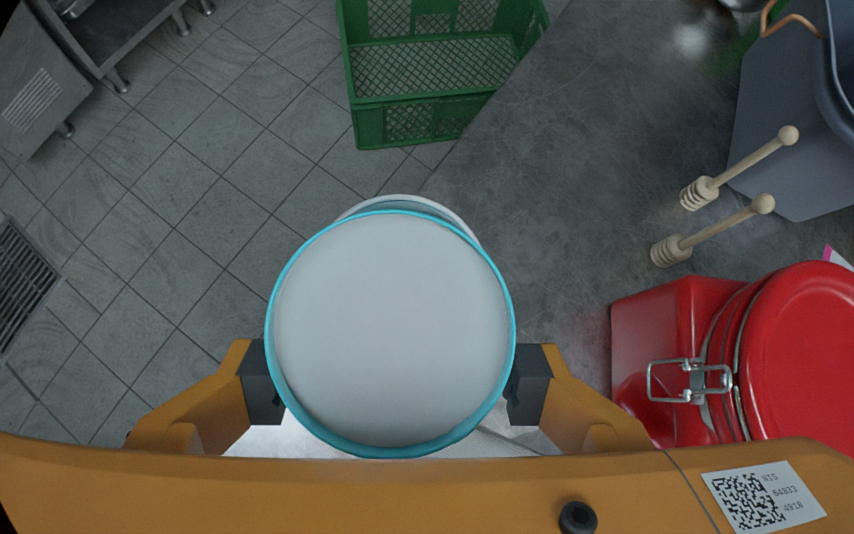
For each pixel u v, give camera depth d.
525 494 0.071
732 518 0.067
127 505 0.062
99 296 1.104
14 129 0.967
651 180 0.349
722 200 0.354
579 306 0.314
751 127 0.338
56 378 1.035
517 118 0.348
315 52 1.374
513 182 0.333
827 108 0.234
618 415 0.100
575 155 0.346
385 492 0.070
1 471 0.060
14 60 0.851
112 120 1.232
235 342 0.114
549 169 0.339
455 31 1.462
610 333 0.312
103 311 1.096
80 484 0.063
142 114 1.250
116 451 0.071
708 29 0.406
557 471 0.076
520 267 0.316
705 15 0.411
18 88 0.911
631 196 0.343
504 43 1.468
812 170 0.289
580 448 0.107
